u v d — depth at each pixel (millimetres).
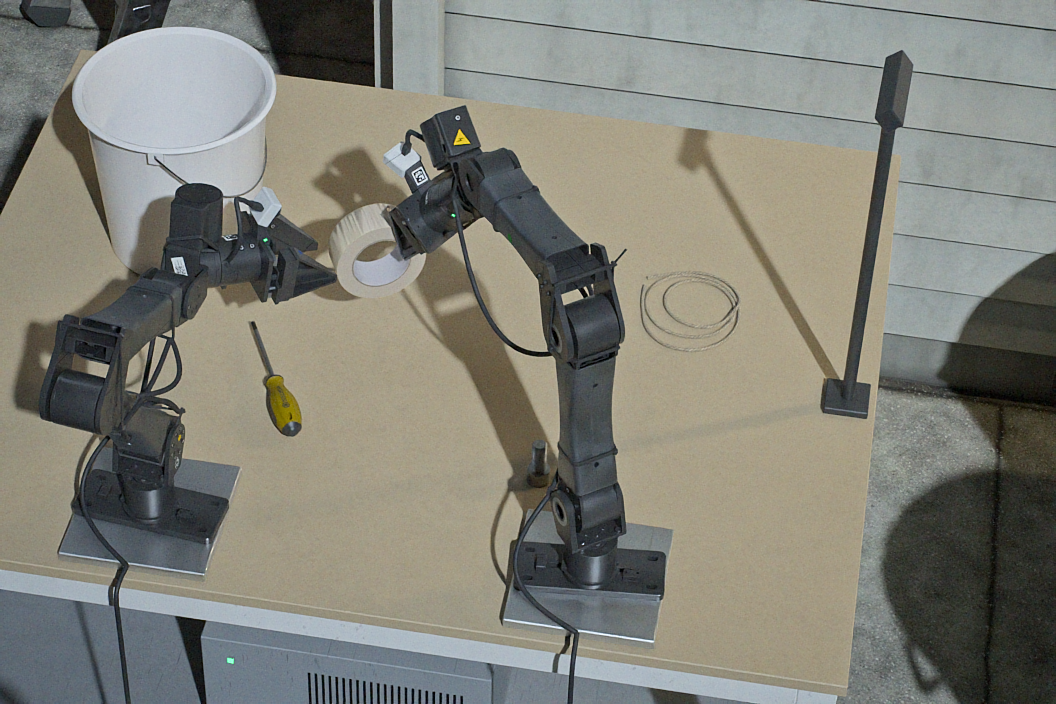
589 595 3263
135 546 3302
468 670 3639
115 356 2999
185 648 3922
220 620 3322
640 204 3840
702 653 3222
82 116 3529
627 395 3548
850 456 3477
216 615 3317
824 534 3373
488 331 3632
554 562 3289
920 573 4394
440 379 3560
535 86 4410
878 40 4223
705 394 3554
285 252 3308
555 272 3033
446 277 3711
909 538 4451
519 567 3281
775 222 3820
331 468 3433
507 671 3840
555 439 3483
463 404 3526
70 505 3371
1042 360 4636
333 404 3519
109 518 3325
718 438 3494
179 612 3325
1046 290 4508
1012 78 4223
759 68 4304
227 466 3408
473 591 3285
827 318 3672
